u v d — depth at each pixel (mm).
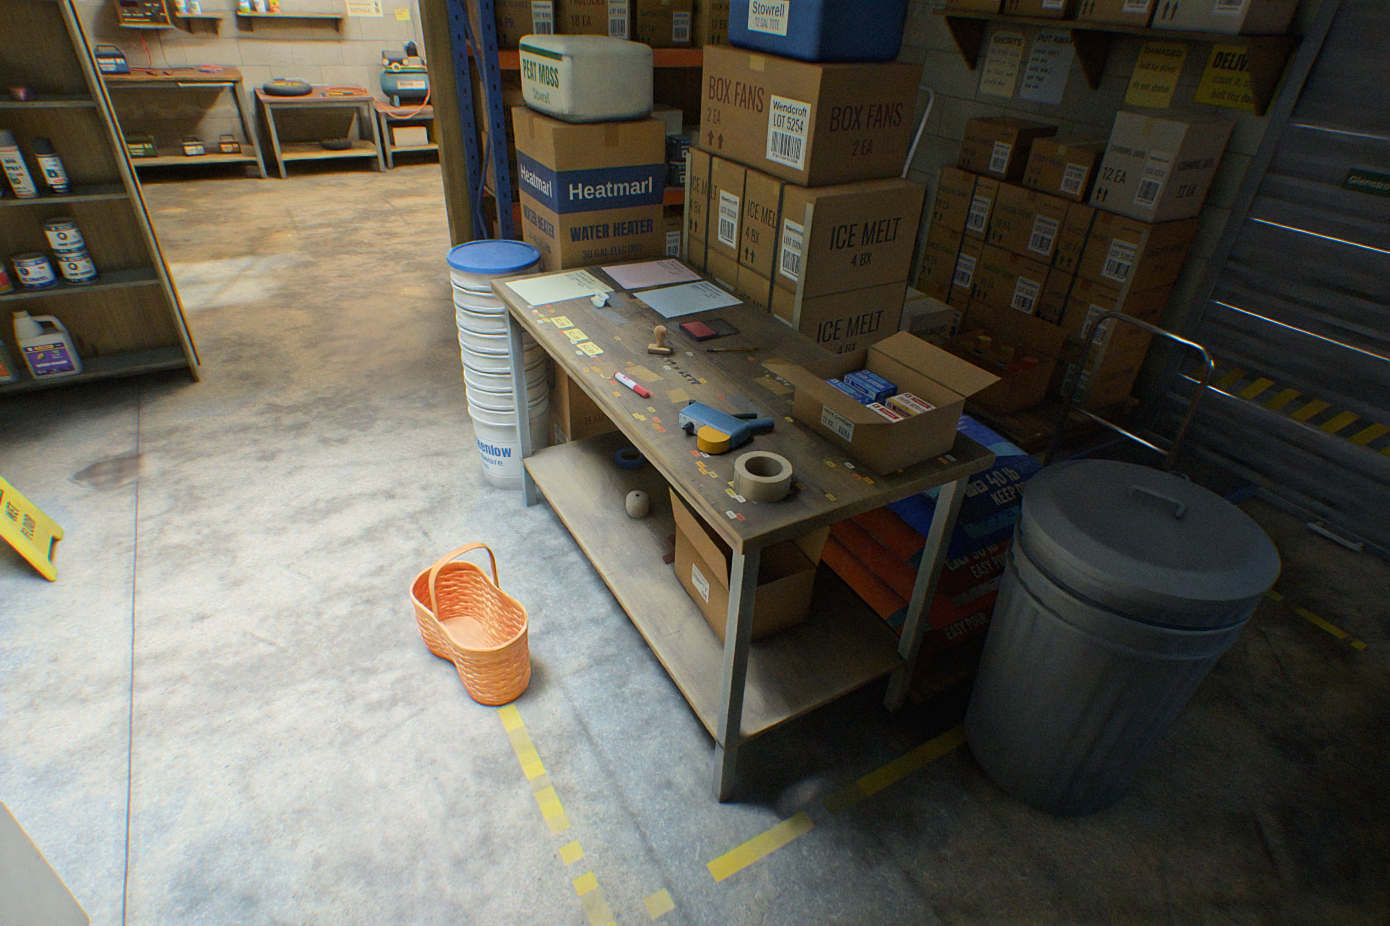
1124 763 1824
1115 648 1591
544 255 2708
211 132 6813
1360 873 1864
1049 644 1706
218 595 2462
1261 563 1551
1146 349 3454
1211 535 1595
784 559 2206
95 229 3309
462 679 2132
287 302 4472
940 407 1607
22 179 2990
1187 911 1765
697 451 1662
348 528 2772
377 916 1673
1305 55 2731
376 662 2260
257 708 2109
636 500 2501
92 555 2594
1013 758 1924
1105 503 1671
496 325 2613
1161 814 1965
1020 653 1800
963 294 3871
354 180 6834
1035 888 1790
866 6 2028
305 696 2148
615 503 2601
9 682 2149
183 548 2643
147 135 6332
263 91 6677
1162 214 3015
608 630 2408
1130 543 1566
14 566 2535
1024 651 1780
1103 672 1646
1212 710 2255
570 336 2131
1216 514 1663
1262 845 1910
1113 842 1895
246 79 6753
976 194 3654
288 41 6770
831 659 2056
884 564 2274
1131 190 3049
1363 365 2817
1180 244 3165
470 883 1739
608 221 2608
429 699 2157
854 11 2019
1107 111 3445
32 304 3330
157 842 1790
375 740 2039
